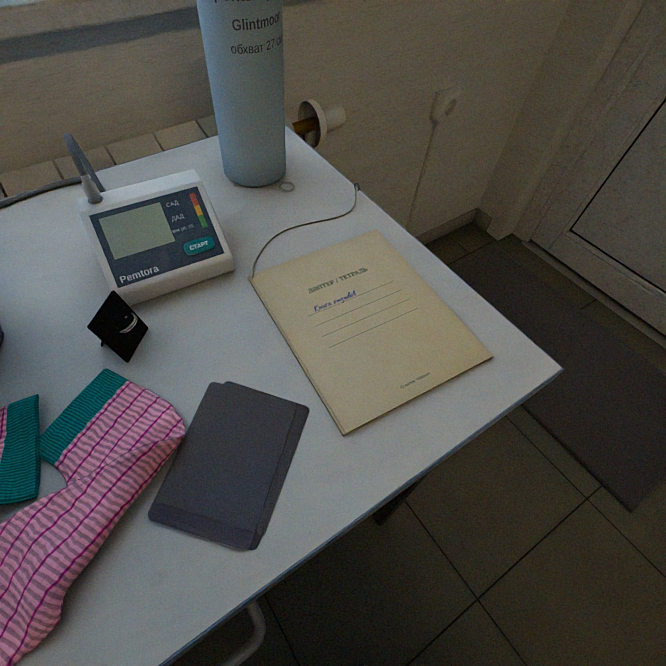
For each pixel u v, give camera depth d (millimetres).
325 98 874
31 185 610
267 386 376
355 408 361
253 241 484
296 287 439
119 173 554
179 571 291
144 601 281
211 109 755
